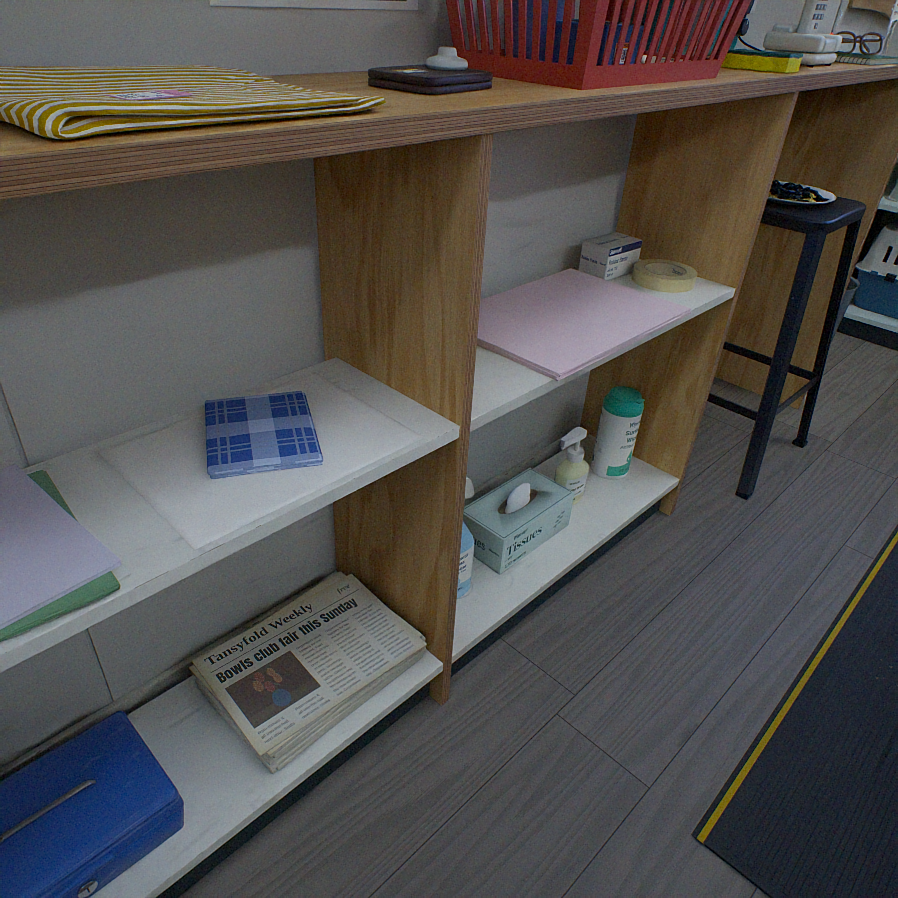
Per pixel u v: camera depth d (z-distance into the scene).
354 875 0.944
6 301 0.706
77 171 0.433
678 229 1.354
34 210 0.689
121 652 1.010
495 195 1.162
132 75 0.616
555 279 1.279
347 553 1.211
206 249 0.836
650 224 1.392
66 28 0.644
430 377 0.865
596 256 1.307
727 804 1.047
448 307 0.795
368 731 1.090
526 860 0.970
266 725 0.942
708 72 0.972
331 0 0.812
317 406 0.882
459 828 1.003
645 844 0.996
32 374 0.755
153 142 0.457
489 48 0.936
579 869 0.963
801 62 1.246
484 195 0.710
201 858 0.862
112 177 0.448
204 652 1.120
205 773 0.942
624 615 1.362
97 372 0.806
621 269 1.334
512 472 1.585
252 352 0.948
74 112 0.436
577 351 1.026
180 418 0.845
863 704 1.206
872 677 1.255
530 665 1.251
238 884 0.928
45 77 0.571
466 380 0.825
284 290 0.942
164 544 0.658
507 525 1.274
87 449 0.782
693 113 1.253
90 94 0.537
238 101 0.510
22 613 0.562
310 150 0.542
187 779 0.934
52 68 0.596
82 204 0.718
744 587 1.442
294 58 0.813
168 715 1.013
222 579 1.092
